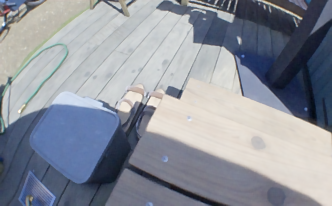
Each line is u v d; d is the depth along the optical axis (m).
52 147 0.346
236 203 0.169
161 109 0.243
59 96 0.431
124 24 1.110
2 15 1.164
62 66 0.857
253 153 0.206
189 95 0.512
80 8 1.301
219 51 0.970
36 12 1.367
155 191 0.177
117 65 0.867
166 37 1.025
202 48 0.973
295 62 0.620
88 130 0.380
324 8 0.365
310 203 0.150
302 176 0.180
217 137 0.219
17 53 0.955
